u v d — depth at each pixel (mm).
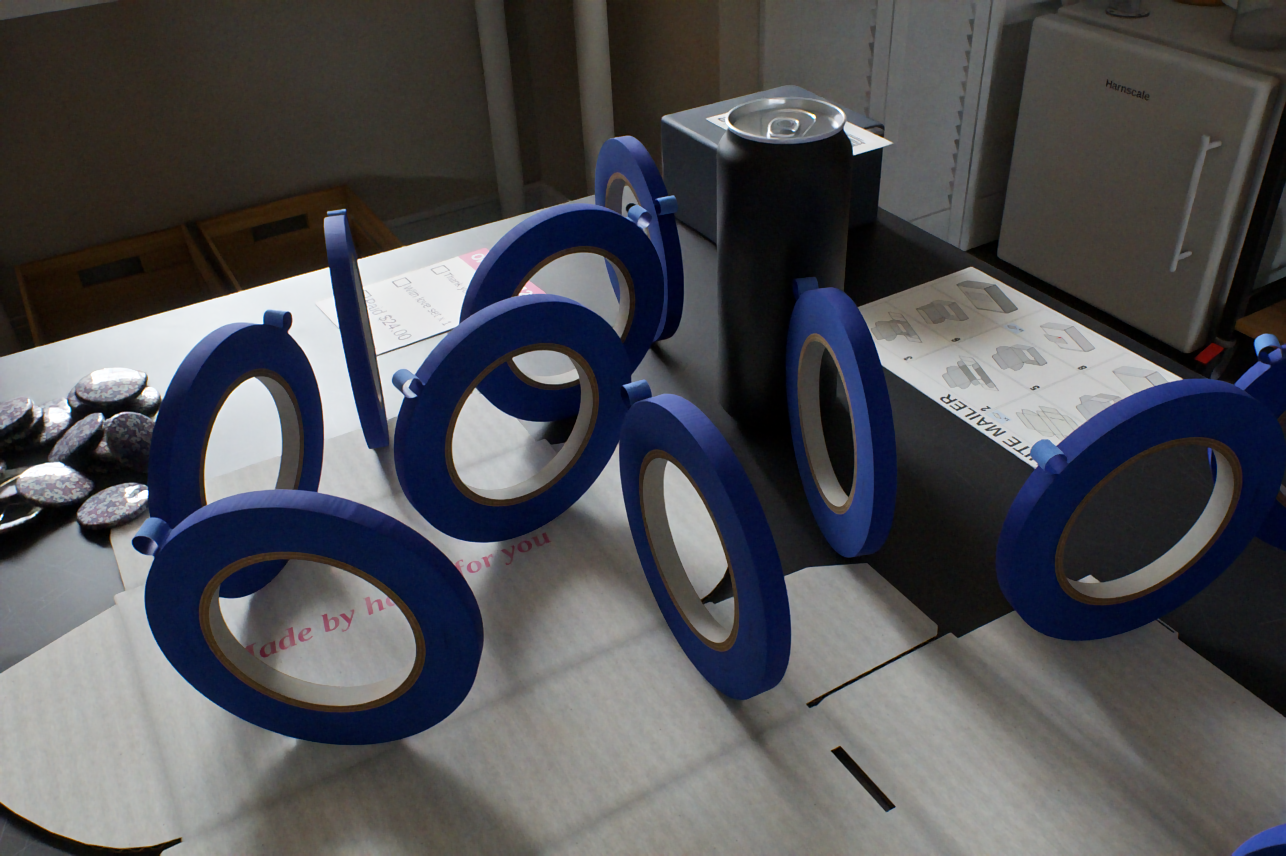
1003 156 2263
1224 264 1845
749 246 544
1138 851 393
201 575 395
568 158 2390
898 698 453
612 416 546
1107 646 471
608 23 2041
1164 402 403
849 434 607
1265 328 1817
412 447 477
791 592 505
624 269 603
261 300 761
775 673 406
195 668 424
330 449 611
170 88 2063
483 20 2202
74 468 599
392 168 2359
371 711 432
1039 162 2075
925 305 716
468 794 424
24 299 1900
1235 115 1709
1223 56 1763
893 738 437
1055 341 674
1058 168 2041
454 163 2426
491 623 497
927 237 796
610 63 2084
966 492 563
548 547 537
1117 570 512
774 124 536
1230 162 1741
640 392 449
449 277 775
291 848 408
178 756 445
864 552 490
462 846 406
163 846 414
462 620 399
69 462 616
